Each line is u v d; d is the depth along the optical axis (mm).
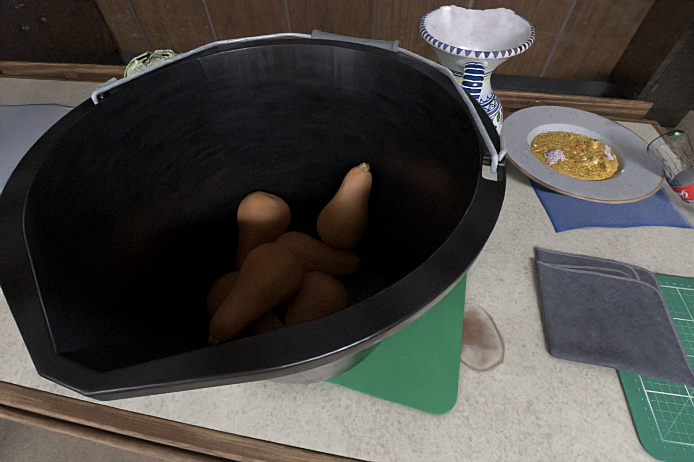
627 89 1903
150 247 297
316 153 403
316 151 401
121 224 266
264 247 326
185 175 341
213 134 348
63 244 194
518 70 2168
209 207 381
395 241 397
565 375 368
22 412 356
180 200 341
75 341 139
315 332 131
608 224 509
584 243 488
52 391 363
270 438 333
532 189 564
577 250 480
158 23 2313
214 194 381
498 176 203
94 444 949
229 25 2247
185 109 316
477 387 362
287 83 343
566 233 501
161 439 334
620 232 501
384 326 133
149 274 281
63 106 766
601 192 490
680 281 440
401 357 380
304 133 384
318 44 316
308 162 413
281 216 388
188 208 353
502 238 496
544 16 1901
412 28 2077
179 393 362
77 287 174
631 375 363
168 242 326
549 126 617
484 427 337
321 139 388
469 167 218
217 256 410
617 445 324
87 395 117
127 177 279
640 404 344
